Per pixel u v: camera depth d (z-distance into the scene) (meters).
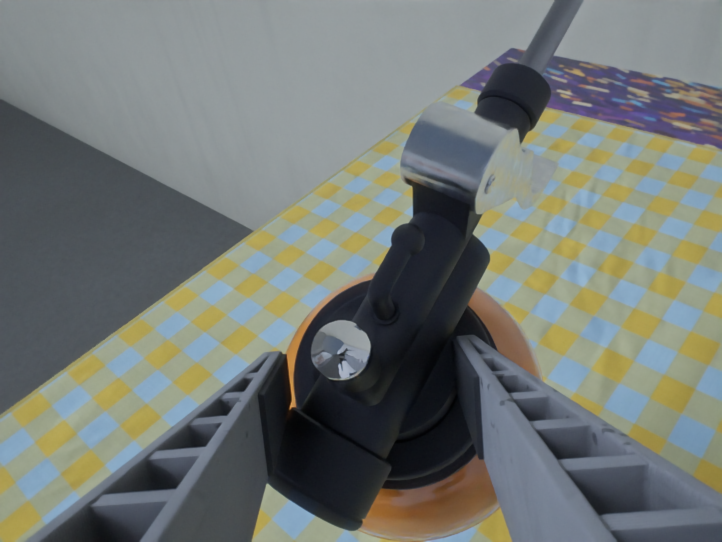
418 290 0.113
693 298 0.385
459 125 0.104
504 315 0.163
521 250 0.440
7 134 2.767
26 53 2.426
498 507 0.154
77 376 0.406
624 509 0.062
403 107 1.165
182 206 2.126
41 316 1.788
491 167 0.104
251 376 0.108
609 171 0.496
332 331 0.097
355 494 0.112
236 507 0.080
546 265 0.425
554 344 0.372
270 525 0.310
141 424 0.369
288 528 0.308
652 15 0.767
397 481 0.137
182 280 1.825
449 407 0.133
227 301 0.441
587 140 0.535
